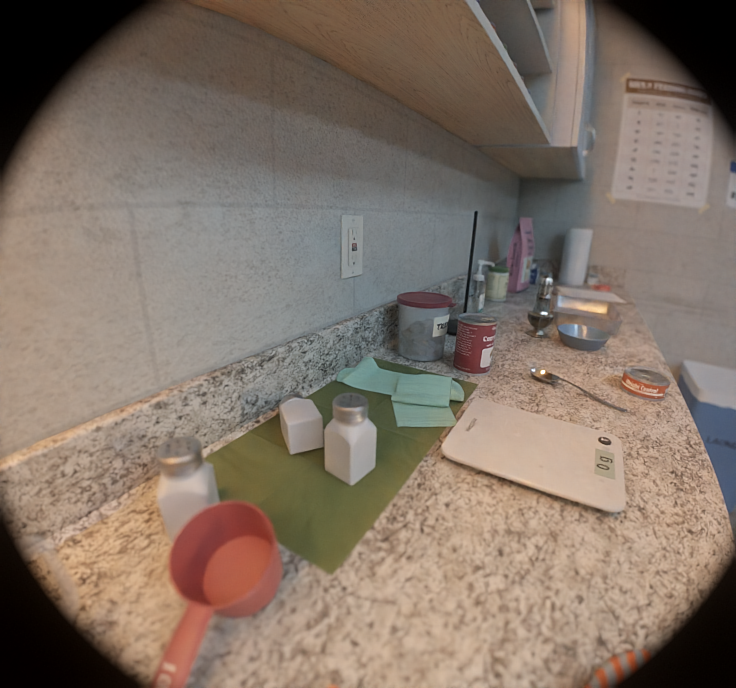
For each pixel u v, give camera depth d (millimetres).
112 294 338
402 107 733
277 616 264
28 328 277
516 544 337
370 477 425
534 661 232
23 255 261
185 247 398
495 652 241
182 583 246
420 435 510
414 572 309
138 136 323
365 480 420
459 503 390
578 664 225
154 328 385
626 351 874
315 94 515
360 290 738
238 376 479
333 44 451
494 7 629
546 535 347
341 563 314
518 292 1520
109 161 306
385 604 279
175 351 413
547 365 773
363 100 616
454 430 494
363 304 759
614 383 693
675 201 1571
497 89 598
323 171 570
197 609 220
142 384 384
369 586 294
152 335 385
